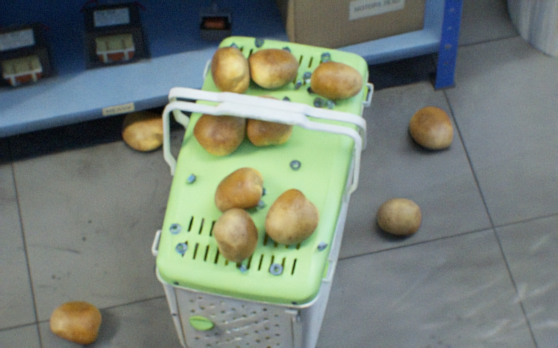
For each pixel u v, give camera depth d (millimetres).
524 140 2814
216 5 2826
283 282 2326
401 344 2589
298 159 2416
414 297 2638
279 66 2466
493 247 2690
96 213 2749
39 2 2840
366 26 2730
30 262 2695
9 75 2692
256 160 2417
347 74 2447
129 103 2713
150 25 2804
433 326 2607
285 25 2774
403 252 2688
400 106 2863
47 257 2700
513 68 2906
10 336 2615
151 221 2737
